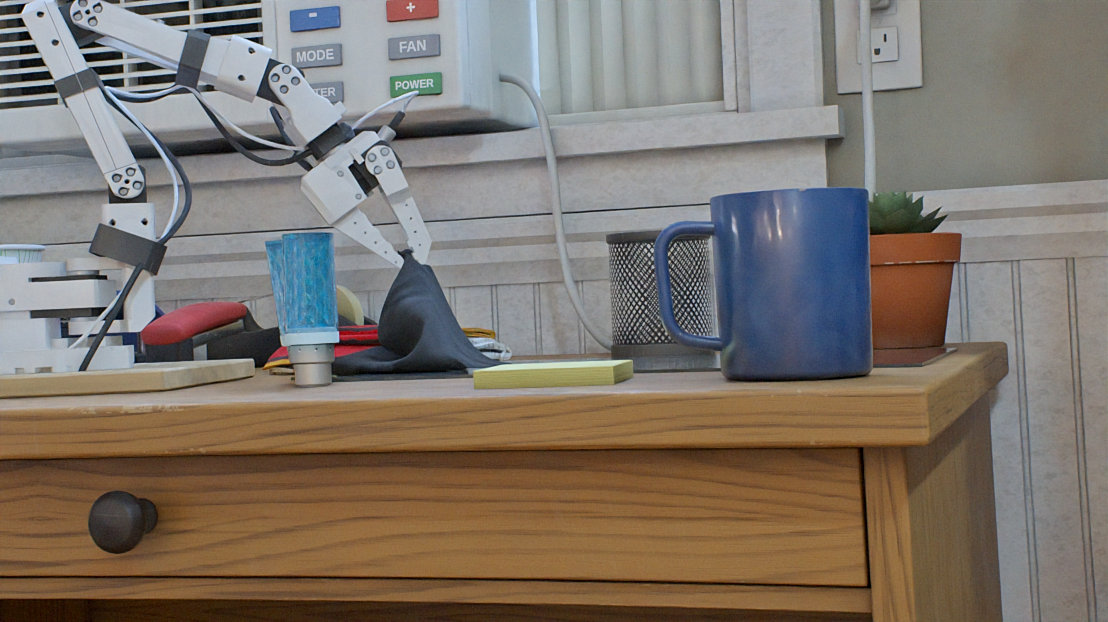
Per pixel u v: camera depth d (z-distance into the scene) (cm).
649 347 123.9
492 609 141.6
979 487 116.0
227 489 89.9
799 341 81.3
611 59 151.5
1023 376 132.4
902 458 77.5
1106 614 130.5
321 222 152.2
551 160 140.9
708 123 137.8
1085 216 129.9
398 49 135.9
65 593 93.9
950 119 134.8
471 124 146.9
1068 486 131.3
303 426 84.0
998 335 133.0
